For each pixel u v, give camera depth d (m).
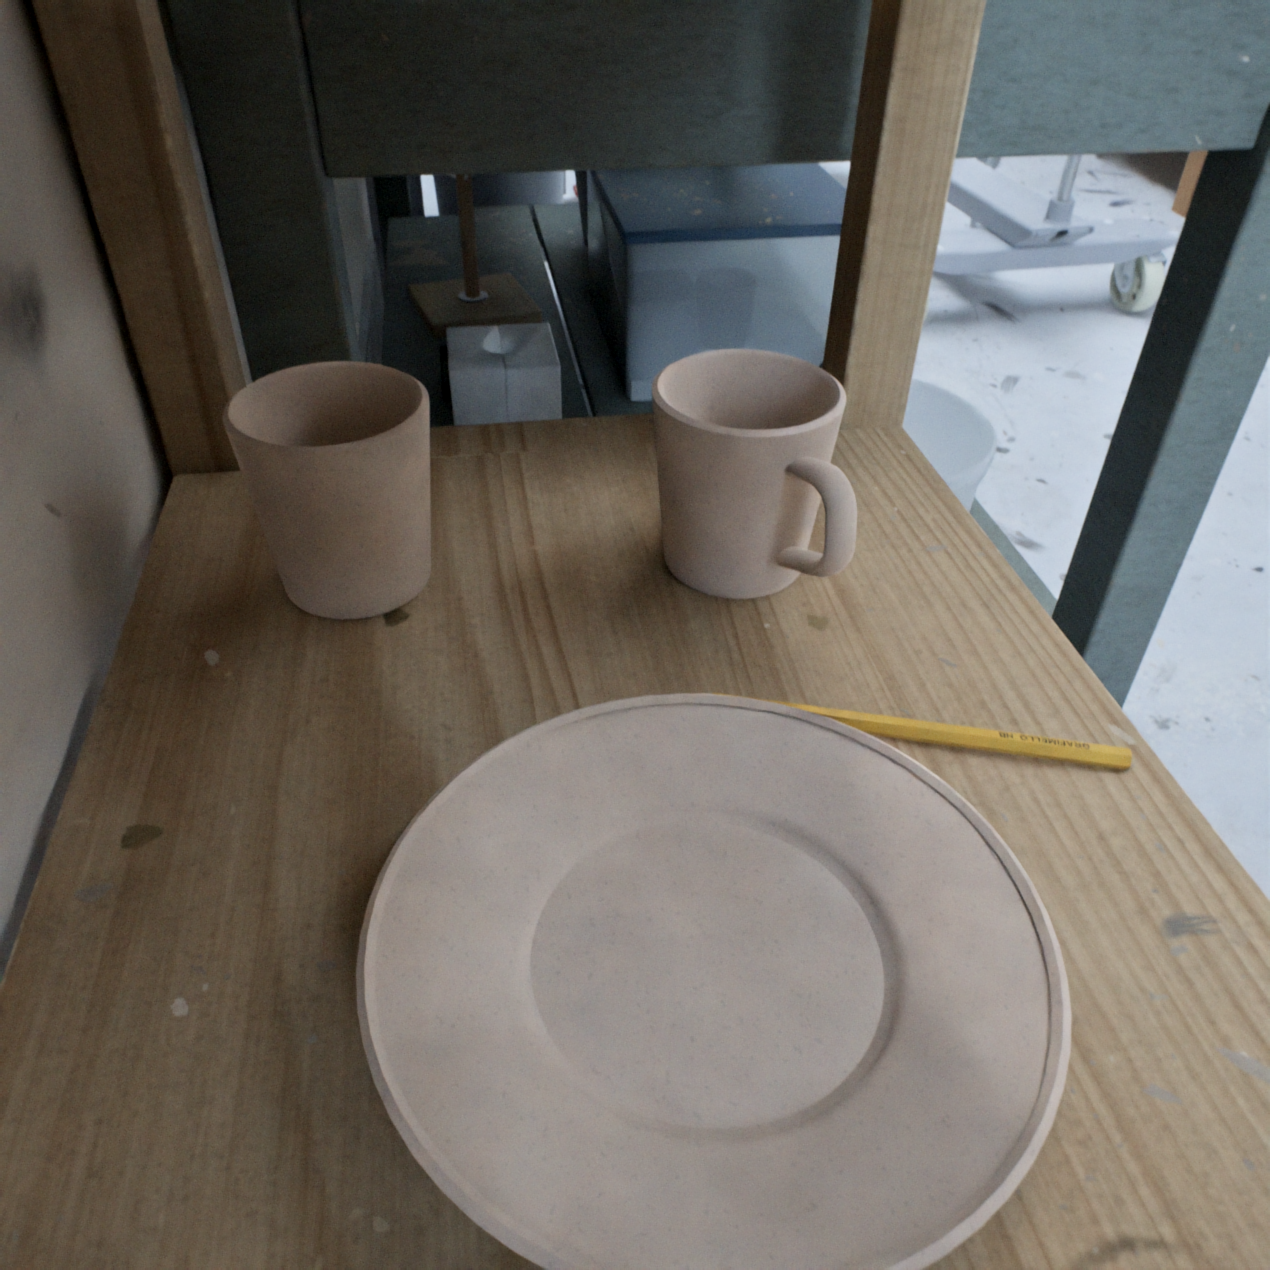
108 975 0.312
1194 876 0.347
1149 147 0.636
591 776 0.357
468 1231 0.258
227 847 0.351
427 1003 0.287
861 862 0.335
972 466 0.901
